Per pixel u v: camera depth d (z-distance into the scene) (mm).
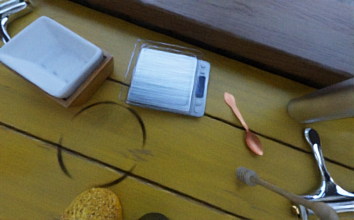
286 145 210
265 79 230
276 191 121
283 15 203
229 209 175
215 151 193
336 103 153
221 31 190
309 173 194
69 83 153
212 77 224
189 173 183
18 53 170
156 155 186
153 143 190
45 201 164
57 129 186
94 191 155
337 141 209
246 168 177
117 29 236
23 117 187
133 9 208
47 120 188
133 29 238
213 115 207
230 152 194
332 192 177
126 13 221
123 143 187
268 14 202
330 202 176
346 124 218
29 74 155
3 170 169
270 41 188
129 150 185
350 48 195
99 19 239
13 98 193
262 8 204
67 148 182
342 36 200
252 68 234
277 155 197
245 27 192
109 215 142
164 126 197
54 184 169
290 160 197
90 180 173
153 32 239
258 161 193
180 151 190
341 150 206
